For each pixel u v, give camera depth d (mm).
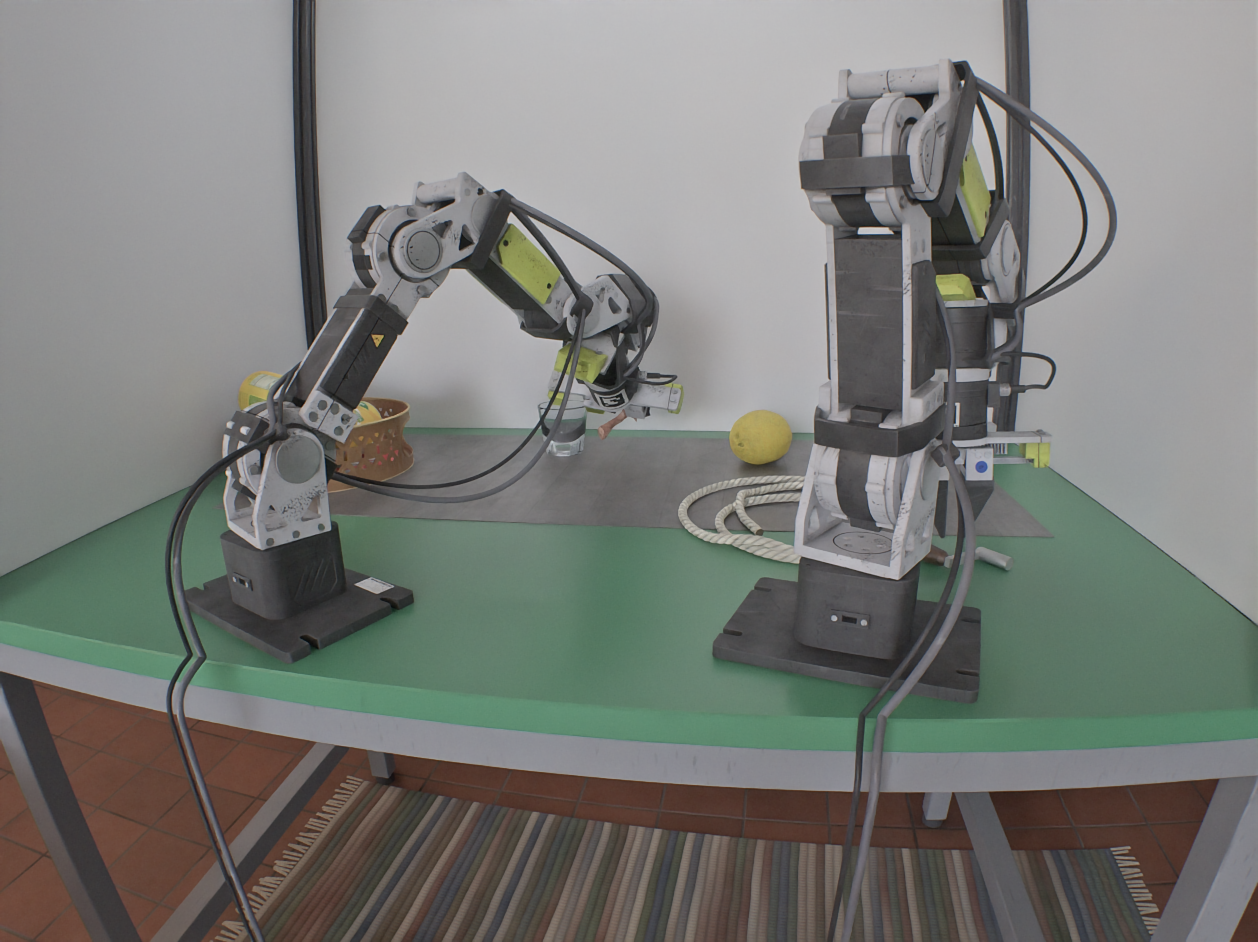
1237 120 490
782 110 1039
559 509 820
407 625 557
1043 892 1081
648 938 1074
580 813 1381
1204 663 445
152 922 1026
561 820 1354
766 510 803
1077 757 423
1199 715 392
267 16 1002
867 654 480
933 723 419
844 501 479
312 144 1145
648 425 1206
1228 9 481
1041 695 433
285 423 536
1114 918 995
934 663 465
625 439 1142
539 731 462
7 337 626
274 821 1035
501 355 1210
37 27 602
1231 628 487
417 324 1217
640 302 784
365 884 1172
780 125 1046
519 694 464
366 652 515
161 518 808
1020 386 587
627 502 840
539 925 1101
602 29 1042
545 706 456
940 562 633
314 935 1048
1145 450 689
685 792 1436
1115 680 440
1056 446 926
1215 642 470
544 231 1144
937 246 542
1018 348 1052
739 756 457
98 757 1450
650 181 1098
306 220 1171
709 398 1178
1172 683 427
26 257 639
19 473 651
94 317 750
